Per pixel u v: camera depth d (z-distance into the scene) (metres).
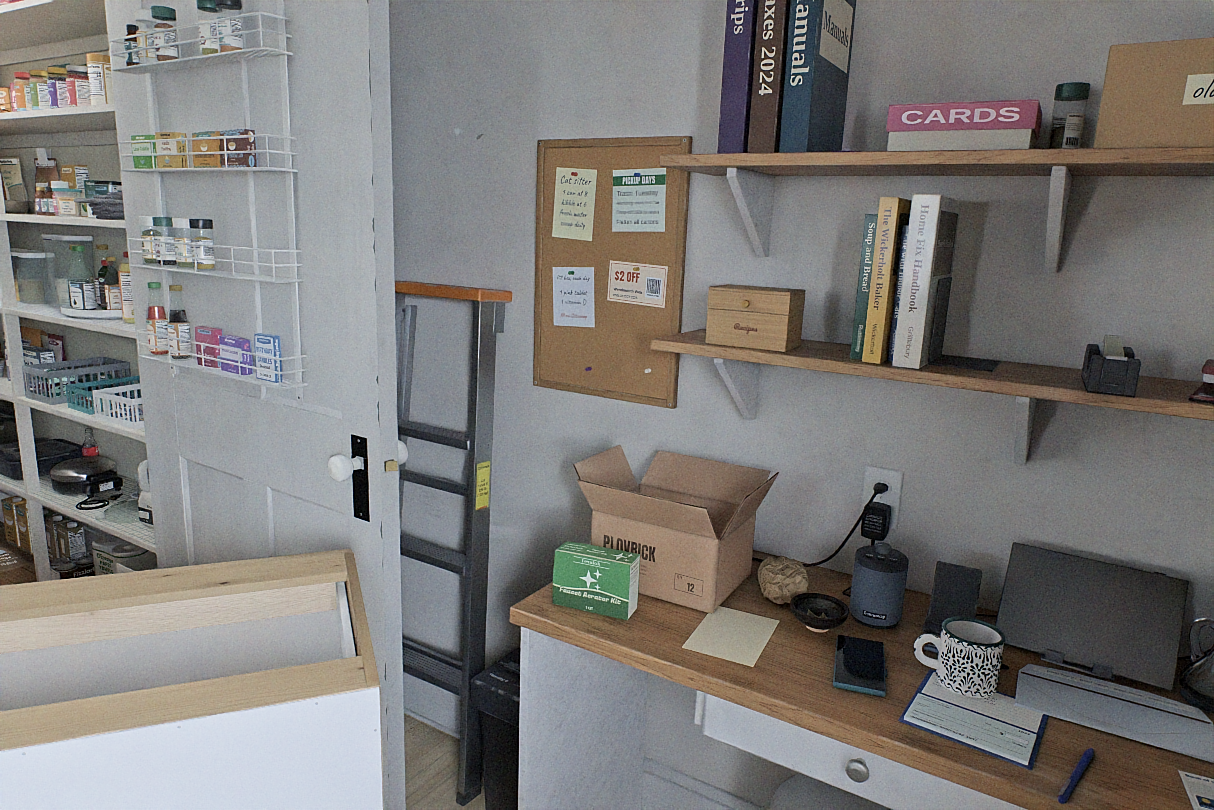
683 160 1.350
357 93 1.416
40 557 2.815
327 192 1.522
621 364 1.731
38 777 0.875
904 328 1.225
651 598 1.413
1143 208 1.211
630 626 1.311
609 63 1.641
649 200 1.629
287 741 0.971
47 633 1.252
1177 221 1.192
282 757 0.973
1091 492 1.312
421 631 2.244
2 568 3.099
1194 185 1.174
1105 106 1.048
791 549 1.610
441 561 1.903
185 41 1.565
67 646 1.261
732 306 1.377
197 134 1.626
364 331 1.510
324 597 1.402
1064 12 1.222
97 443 3.044
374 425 1.538
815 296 1.497
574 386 1.801
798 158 1.248
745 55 1.276
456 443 1.848
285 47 1.499
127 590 1.226
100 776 0.899
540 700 1.441
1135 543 1.291
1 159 2.880
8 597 1.190
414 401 2.105
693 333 1.540
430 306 2.018
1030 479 1.356
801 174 1.437
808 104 1.237
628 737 1.784
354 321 1.521
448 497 2.098
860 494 1.516
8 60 2.873
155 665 1.218
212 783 0.948
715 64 1.523
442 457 2.085
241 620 1.358
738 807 1.769
